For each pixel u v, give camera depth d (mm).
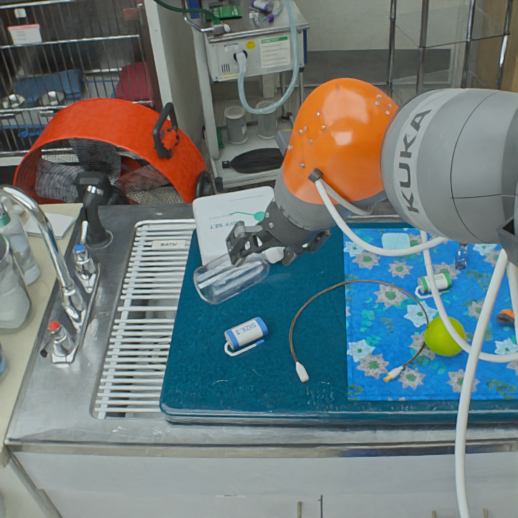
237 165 2923
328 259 1358
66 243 1481
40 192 2310
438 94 582
